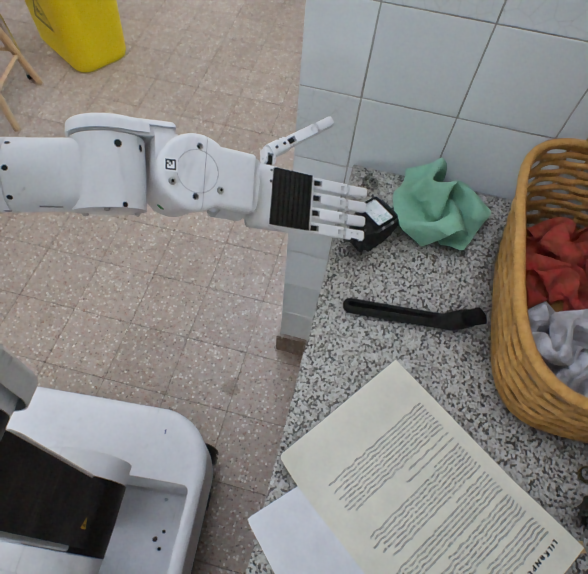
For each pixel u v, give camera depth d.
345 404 0.647
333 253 0.771
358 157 0.882
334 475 0.600
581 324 0.622
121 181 0.504
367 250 0.777
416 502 0.590
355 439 0.625
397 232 0.799
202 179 0.529
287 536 0.564
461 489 0.601
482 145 0.798
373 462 0.611
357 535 0.568
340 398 0.652
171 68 2.345
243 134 2.145
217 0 2.656
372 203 0.732
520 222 0.602
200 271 1.776
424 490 0.597
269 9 2.640
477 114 0.754
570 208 0.758
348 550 0.560
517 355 0.554
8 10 2.507
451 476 0.609
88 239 1.819
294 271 1.242
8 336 1.608
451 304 0.736
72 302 1.684
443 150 0.827
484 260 0.781
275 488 0.591
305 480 0.593
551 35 0.636
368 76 0.745
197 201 0.527
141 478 1.077
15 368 0.516
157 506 1.178
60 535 0.709
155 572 1.109
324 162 0.913
